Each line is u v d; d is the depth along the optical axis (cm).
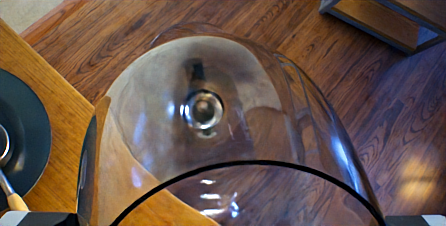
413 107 184.8
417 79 189.1
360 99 175.4
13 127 42.4
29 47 45.1
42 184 42.8
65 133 44.6
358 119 172.9
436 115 188.7
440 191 180.4
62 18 138.4
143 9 149.4
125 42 144.5
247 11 164.6
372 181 169.0
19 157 41.6
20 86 42.6
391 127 178.2
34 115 42.6
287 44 168.1
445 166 184.3
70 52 137.3
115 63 141.8
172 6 153.6
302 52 169.9
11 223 9.2
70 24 139.1
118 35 144.2
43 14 136.7
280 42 167.1
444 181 182.4
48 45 135.3
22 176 41.1
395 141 177.4
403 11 162.3
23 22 134.0
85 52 139.0
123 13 146.4
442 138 187.1
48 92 44.8
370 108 176.3
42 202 42.5
